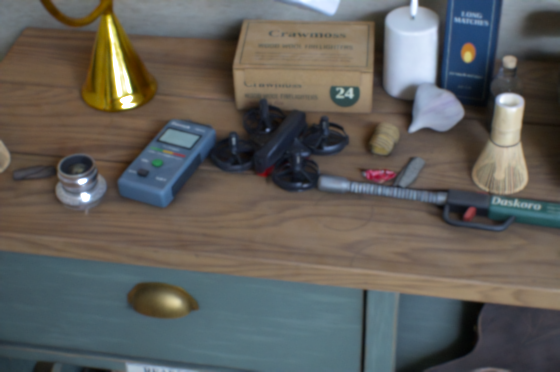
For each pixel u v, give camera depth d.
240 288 1.192
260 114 1.280
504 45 1.416
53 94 1.376
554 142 1.259
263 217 1.169
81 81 1.398
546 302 1.079
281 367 1.267
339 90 1.300
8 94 1.379
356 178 1.218
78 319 1.280
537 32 1.395
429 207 1.173
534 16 1.380
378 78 1.380
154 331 1.268
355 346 1.219
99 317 1.270
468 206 1.149
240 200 1.194
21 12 1.527
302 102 1.317
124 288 1.228
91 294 1.246
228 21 1.472
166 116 1.328
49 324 1.296
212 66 1.416
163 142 1.240
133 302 1.223
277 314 1.208
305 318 1.204
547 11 1.372
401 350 1.304
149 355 1.299
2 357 1.382
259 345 1.249
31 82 1.400
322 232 1.146
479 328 1.272
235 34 1.484
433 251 1.117
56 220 1.177
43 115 1.339
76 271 1.224
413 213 1.166
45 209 1.192
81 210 1.189
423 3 1.398
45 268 1.231
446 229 1.144
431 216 1.161
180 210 1.183
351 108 1.316
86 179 1.174
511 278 1.081
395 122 1.302
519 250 1.114
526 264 1.097
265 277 1.131
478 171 1.194
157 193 1.172
